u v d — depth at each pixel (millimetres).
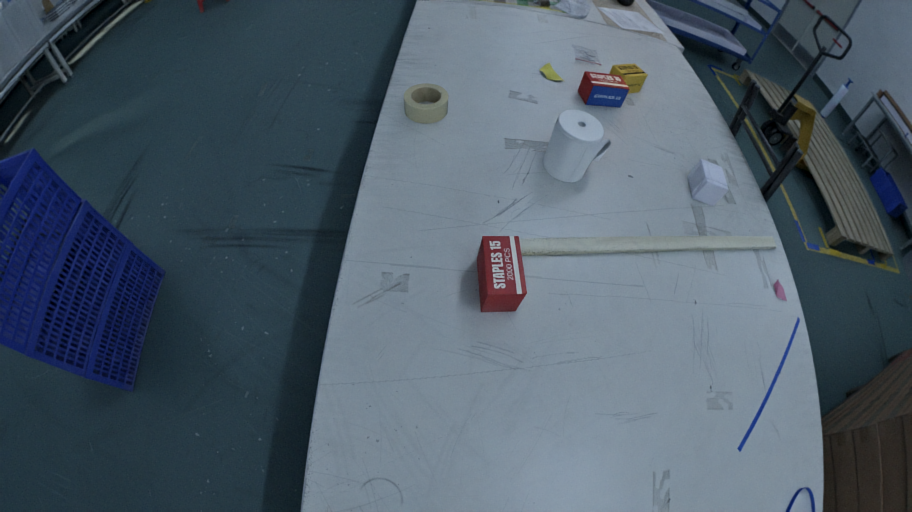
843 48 2376
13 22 1383
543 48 1072
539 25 1160
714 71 2528
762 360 602
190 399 1193
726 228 759
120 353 1240
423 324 631
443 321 635
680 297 668
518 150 829
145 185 1680
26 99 2506
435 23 1126
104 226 1019
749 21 2120
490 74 975
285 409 1209
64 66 2324
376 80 2066
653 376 593
